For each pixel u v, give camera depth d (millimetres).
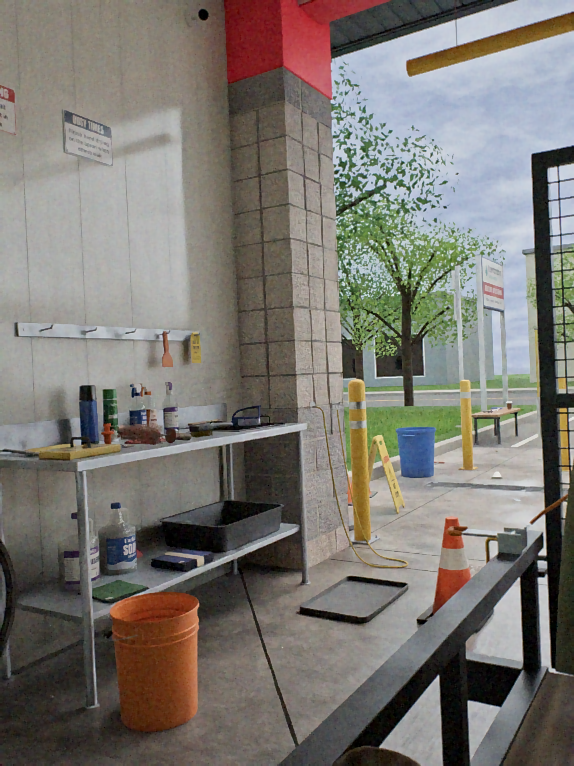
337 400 4420
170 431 2920
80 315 3125
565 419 7213
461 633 1023
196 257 3859
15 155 2852
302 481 3713
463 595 1141
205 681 2585
